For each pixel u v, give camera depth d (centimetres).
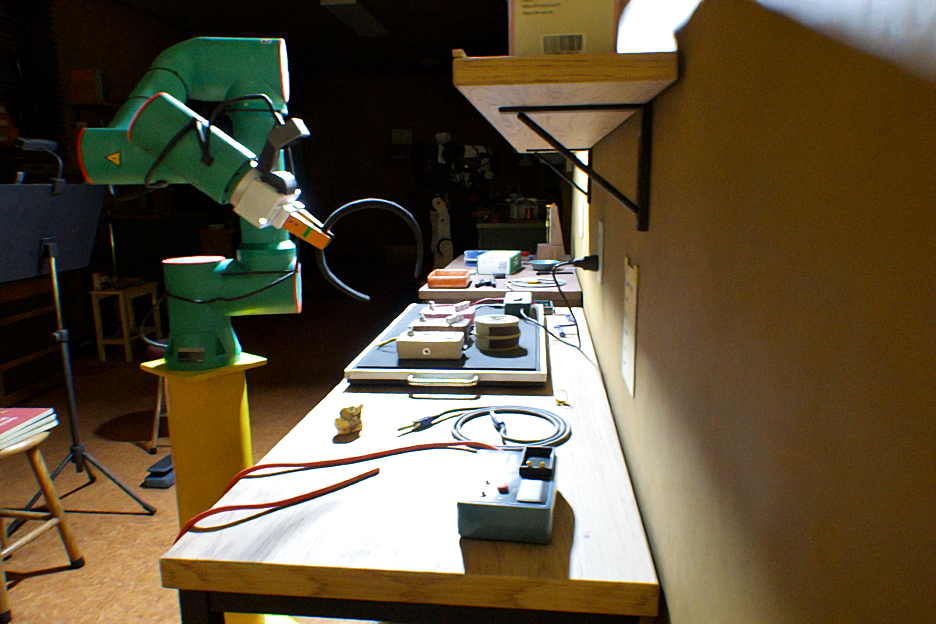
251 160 85.9
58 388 374.9
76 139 485.4
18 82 422.1
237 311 132.2
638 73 50.9
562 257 241.3
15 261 204.7
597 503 71.1
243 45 123.0
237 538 64.9
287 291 131.2
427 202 507.9
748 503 34.0
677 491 52.2
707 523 42.5
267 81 124.2
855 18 22.6
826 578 24.6
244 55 122.4
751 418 33.6
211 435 132.1
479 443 85.2
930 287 18.1
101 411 335.5
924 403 18.3
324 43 710.2
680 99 52.3
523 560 60.5
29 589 187.3
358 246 970.8
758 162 32.9
